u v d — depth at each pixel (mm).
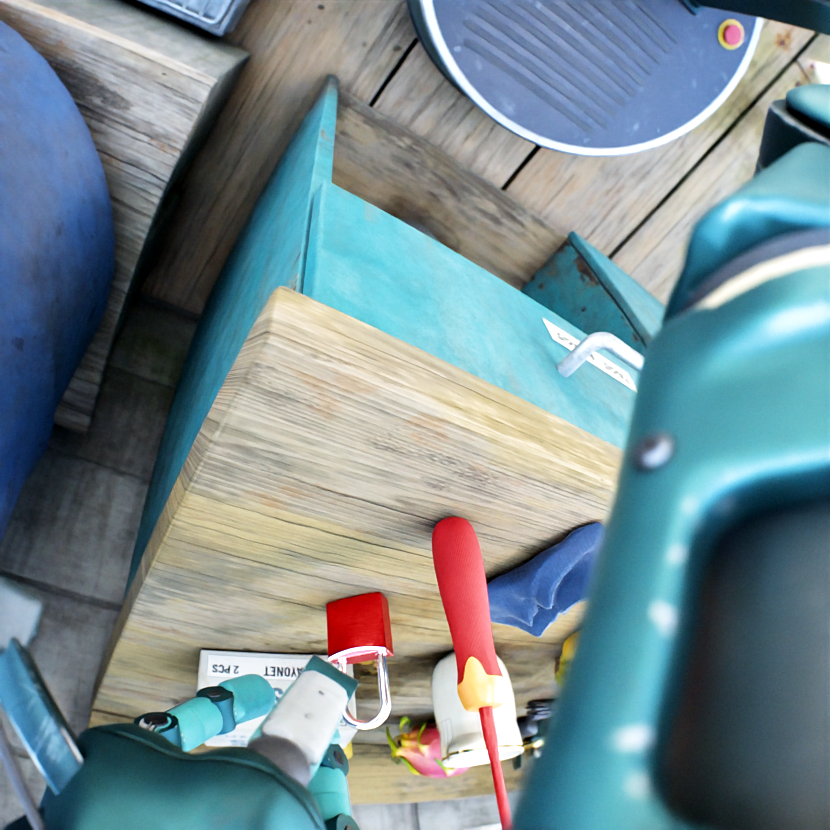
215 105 688
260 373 191
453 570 246
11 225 298
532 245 972
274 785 98
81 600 625
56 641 564
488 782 738
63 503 691
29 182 321
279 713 128
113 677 417
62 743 90
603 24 576
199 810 87
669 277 1196
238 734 339
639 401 72
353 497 250
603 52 606
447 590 242
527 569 308
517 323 382
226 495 239
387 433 222
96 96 406
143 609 317
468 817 728
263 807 91
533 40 592
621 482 63
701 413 59
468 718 362
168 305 1093
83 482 734
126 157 459
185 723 177
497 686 207
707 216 72
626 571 50
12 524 618
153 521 535
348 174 833
